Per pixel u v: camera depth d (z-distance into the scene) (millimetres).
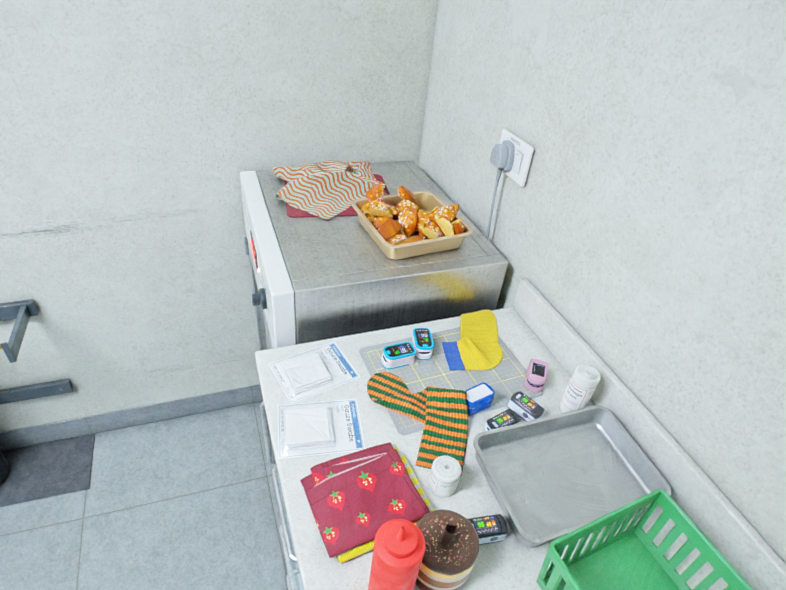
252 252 1290
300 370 906
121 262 1425
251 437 1839
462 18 1185
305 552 655
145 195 1332
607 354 889
